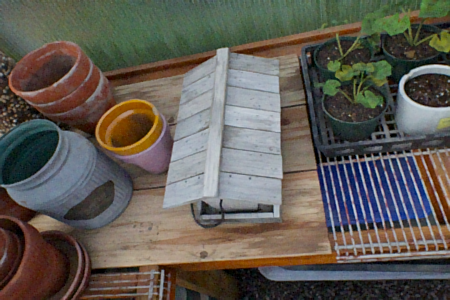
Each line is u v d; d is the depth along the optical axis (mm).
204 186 493
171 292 682
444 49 594
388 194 960
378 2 787
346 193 992
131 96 898
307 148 687
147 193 727
